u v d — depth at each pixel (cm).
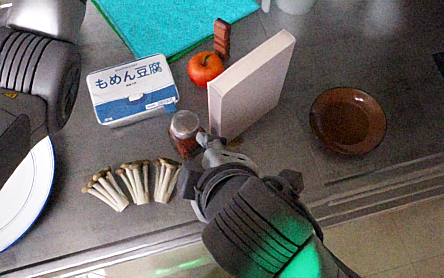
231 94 54.6
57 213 66.6
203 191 42.0
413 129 71.4
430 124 71.8
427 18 79.9
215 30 70.0
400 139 70.8
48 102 41.0
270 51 55.1
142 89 69.3
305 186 67.9
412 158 69.5
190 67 70.5
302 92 74.2
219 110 57.1
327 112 71.9
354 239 148.3
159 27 78.8
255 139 71.0
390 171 68.3
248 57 54.8
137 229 65.5
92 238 65.1
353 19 79.9
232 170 41.5
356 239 148.3
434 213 151.5
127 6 80.7
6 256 64.2
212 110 59.7
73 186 68.2
